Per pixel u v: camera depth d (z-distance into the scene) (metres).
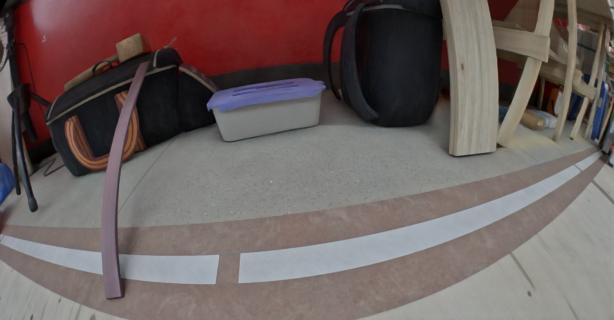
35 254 0.111
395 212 0.233
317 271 0.176
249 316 0.138
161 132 0.419
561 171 0.280
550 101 0.603
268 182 0.292
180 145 0.417
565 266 0.116
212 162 0.345
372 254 0.188
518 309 0.107
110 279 0.128
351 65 0.368
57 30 0.258
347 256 0.188
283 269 0.178
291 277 0.171
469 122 0.312
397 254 0.186
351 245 0.199
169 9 0.466
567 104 0.337
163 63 0.357
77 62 0.410
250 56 0.651
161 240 0.197
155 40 0.516
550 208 0.198
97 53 0.440
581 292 0.078
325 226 0.221
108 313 0.106
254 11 0.557
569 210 0.184
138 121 0.355
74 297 0.100
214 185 0.289
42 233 0.152
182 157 0.368
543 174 0.275
